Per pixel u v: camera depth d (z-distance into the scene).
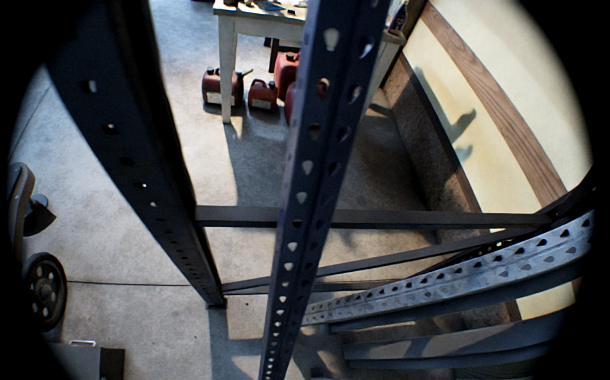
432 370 1.262
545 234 0.486
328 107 0.298
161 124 0.306
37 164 1.391
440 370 1.268
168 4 2.623
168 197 0.347
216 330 1.182
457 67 1.523
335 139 0.323
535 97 1.037
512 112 1.164
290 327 0.589
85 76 0.180
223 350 1.144
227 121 1.838
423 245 1.651
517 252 0.581
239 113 1.927
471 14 1.374
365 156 1.956
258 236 1.463
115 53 0.169
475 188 1.405
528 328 0.578
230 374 1.099
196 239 0.511
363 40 0.307
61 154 1.463
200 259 0.592
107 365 0.866
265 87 1.871
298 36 1.351
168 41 2.246
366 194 1.771
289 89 1.826
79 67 0.173
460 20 1.469
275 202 1.598
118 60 0.174
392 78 2.305
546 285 0.551
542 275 0.565
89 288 1.143
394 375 1.221
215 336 1.168
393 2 2.251
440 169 1.694
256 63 2.294
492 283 0.554
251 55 2.347
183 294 1.232
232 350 1.152
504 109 1.209
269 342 0.621
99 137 0.239
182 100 1.886
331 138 0.322
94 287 1.152
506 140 1.204
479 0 1.294
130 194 0.333
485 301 0.677
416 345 0.868
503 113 1.216
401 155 2.043
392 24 1.331
